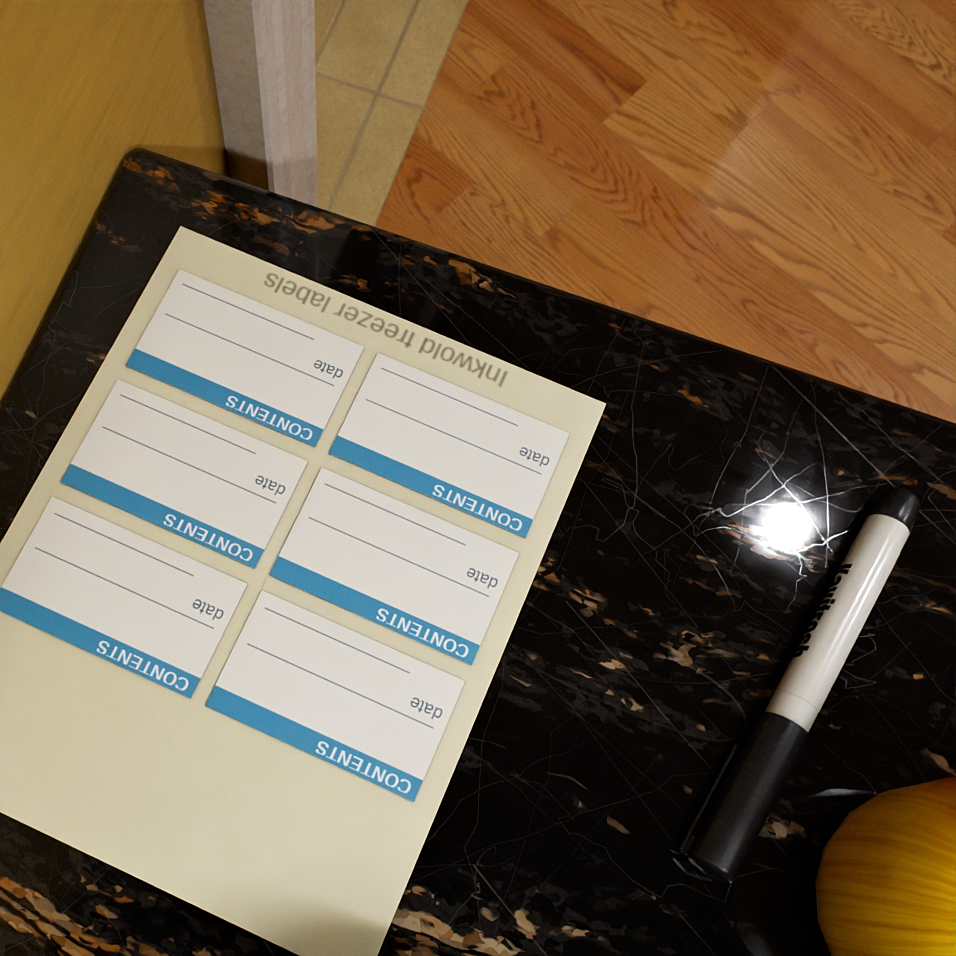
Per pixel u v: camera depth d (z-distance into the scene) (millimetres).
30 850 305
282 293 355
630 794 314
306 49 499
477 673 322
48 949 298
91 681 318
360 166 1428
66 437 339
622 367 352
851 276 1402
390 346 351
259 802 310
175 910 302
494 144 1443
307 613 325
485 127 1450
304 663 321
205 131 444
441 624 325
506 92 1466
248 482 336
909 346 1376
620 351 353
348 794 311
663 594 331
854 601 317
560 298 358
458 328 354
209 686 319
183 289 354
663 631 328
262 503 334
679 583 332
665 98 1470
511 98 1463
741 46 1497
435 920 303
